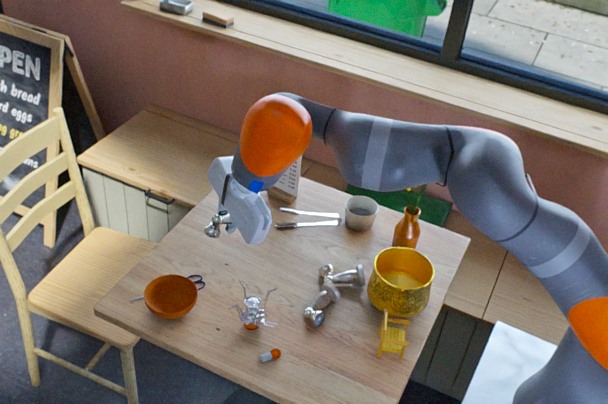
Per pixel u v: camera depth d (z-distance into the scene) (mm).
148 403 2195
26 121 2529
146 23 2541
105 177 2451
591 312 1238
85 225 2146
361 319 1572
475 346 2103
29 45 2403
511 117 2078
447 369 2216
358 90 2295
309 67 2331
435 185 2371
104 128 2976
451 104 2115
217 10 2410
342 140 1238
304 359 1469
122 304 1544
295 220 1823
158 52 2595
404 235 1714
